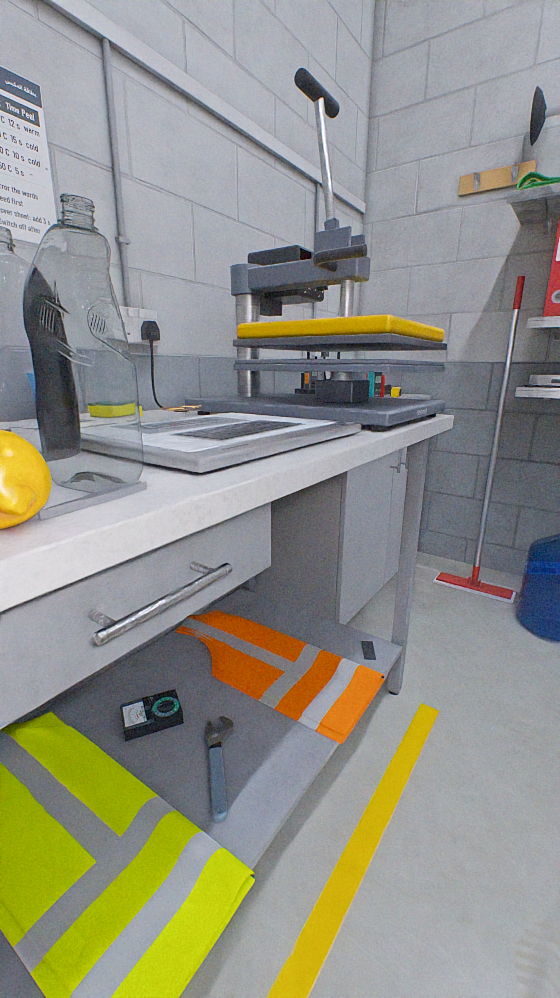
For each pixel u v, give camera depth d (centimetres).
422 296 200.5
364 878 90.0
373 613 188.2
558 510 190.1
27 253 91.8
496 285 182.9
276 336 93.0
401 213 197.0
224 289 140.7
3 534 31.5
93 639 40.7
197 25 115.3
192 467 48.2
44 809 82.6
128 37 99.2
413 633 174.2
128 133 105.2
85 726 103.3
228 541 54.8
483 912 84.3
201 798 86.2
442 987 73.9
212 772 90.1
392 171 194.8
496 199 175.7
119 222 106.2
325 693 113.0
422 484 120.3
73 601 38.3
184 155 119.3
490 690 143.4
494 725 129.2
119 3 97.9
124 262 108.8
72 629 38.7
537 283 174.8
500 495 202.1
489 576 213.7
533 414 186.7
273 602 158.8
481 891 87.8
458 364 198.8
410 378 212.6
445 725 129.1
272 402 100.9
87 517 35.2
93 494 38.9
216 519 43.7
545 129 161.8
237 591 166.4
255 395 121.0
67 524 33.6
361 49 180.7
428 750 120.6
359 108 187.3
